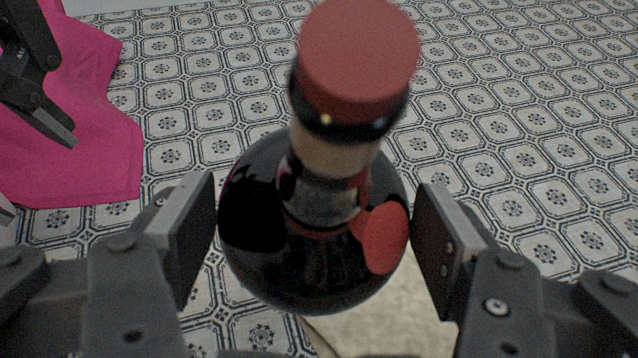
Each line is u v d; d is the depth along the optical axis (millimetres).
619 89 493
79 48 417
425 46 536
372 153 56
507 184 392
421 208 119
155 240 87
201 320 299
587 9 616
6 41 186
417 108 457
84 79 419
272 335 294
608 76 509
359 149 51
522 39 556
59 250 330
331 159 54
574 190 390
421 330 289
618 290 75
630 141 436
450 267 93
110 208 358
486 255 85
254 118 437
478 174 399
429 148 419
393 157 409
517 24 580
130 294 60
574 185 394
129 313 57
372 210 112
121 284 69
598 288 77
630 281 80
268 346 289
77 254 328
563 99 477
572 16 601
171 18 556
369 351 275
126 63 489
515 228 360
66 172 379
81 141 388
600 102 476
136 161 391
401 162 405
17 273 70
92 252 77
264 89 468
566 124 450
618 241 356
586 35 569
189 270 100
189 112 439
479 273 79
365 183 77
